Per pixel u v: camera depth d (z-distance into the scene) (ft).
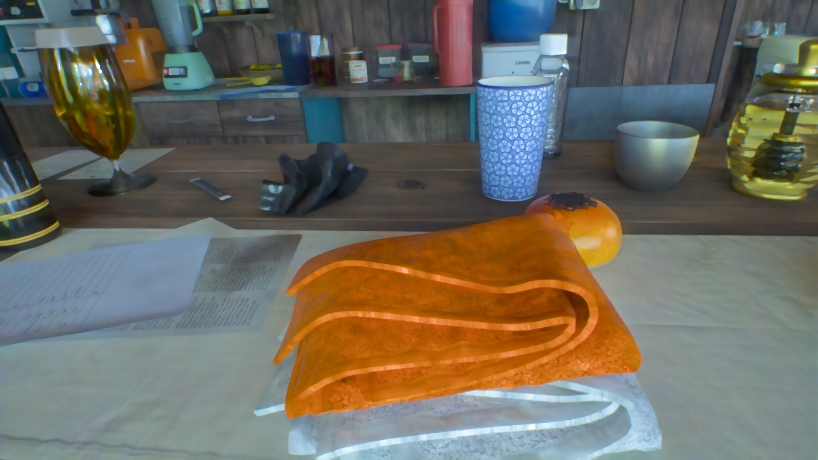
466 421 0.675
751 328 0.948
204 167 2.177
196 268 1.277
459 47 5.289
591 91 6.761
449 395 0.669
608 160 1.986
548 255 0.800
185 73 6.029
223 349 0.967
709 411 0.764
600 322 0.708
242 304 1.111
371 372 0.688
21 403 0.855
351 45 6.894
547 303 0.713
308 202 1.571
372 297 0.790
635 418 0.645
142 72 6.653
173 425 0.791
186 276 1.239
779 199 1.502
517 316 0.712
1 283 1.254
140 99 5.934
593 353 0.662
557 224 0.920
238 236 1.461
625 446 0.673
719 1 6.071
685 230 1.362
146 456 0.737
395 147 2.336
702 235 1.323
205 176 2.056
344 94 5.578
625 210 1.512
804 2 12.940
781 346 0.896
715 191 1.621
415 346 0.699
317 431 0.731
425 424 0.673
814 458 0.679
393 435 0.658
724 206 1.503
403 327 0.736
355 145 2.408
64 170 2.235
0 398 0.869
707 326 0.960
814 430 0.722
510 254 0.854
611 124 6.934
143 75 6.671
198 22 5.993
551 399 0.698
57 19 6.353
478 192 1.721
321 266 0.949
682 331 0.949
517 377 0.669
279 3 6.759
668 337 0.934
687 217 1.442
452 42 5.270
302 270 1.050
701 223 1.399
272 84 6.405
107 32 6.048
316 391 0.698
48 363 0.947
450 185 1.803
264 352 0.952
